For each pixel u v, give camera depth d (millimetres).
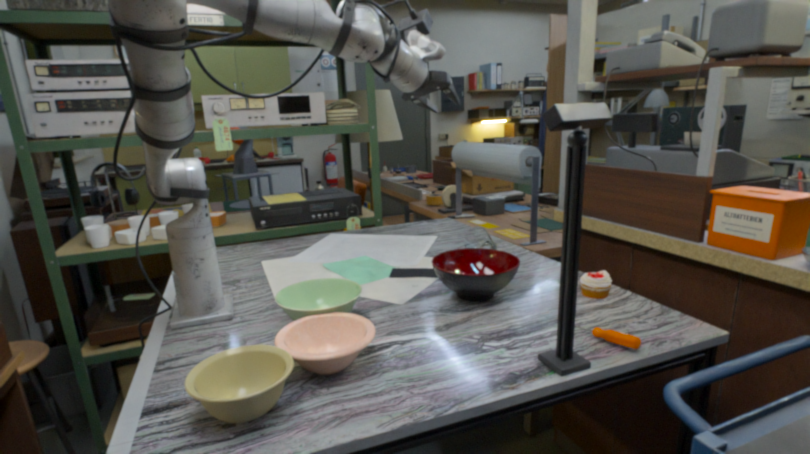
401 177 3535
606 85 1326
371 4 744
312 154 5532
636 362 754
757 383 1029
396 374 744
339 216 1849
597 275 1003
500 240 1498
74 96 1466
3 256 2384
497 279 951
